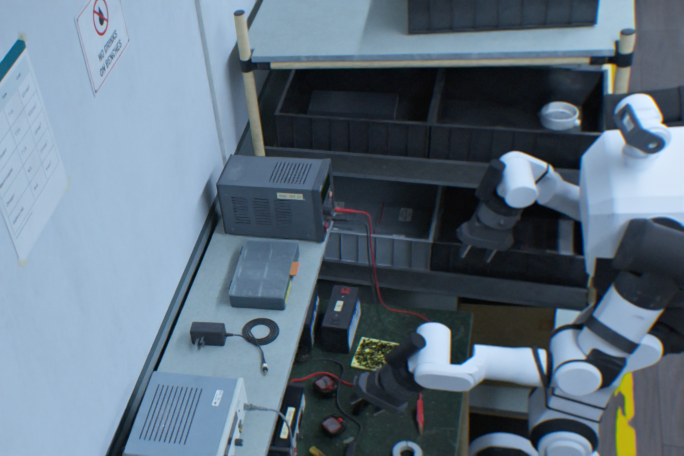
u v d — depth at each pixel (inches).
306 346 97.77
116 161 75.21
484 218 89.63
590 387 73.34
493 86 106.13
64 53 65.95
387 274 112.43
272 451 87.79
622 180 72.80
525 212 115.09
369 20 96.91
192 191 92.38
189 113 90.24
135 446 73.92
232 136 103.38
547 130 95.10
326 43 95.30
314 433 91.44
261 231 93.81
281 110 105.25
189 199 91.72
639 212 70.96
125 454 73.73
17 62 60.00
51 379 67.10
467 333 96.86
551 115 103.35
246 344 84.15
